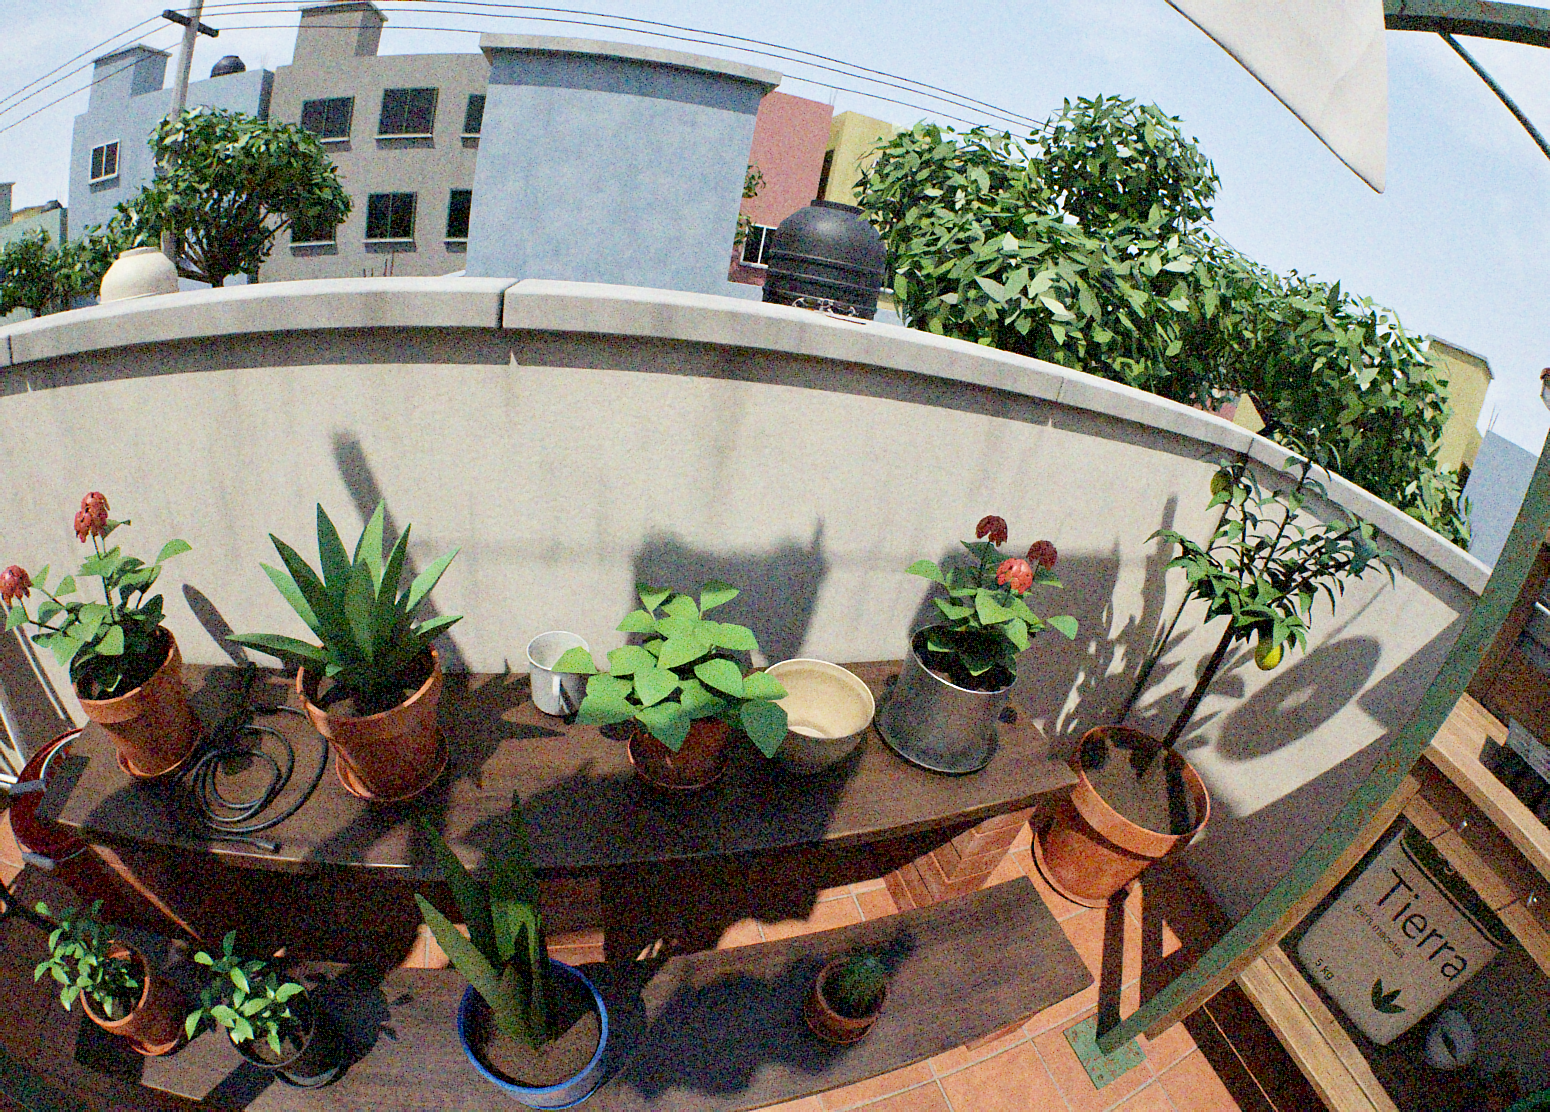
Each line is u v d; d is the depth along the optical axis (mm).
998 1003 745
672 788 726
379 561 564
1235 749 1172
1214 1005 891
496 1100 496
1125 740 1256
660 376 732
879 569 996
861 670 1056
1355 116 327
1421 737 438
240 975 350
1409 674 781
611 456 763
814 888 1112
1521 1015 353
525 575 804
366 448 642
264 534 633
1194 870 1228
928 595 1060
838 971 709
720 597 827
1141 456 1067
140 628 456
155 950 429
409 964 759
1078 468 1028
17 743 446
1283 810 1023
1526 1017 341
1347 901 661
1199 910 1130
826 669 877
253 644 437
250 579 651
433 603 775
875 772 841
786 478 860
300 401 580
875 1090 753
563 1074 471
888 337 778
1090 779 1120
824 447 854
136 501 524
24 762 457
